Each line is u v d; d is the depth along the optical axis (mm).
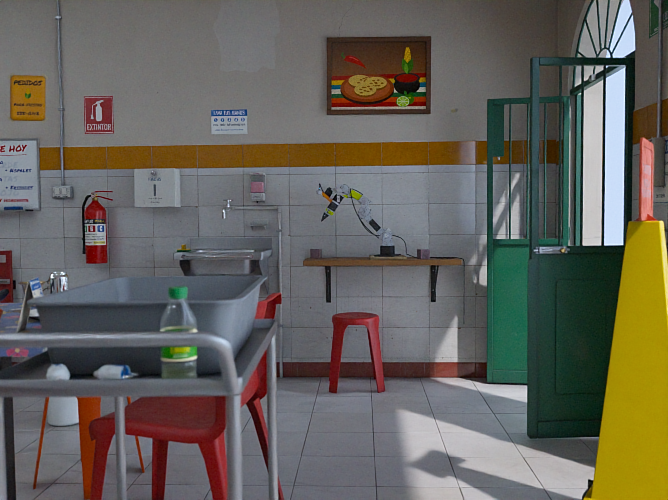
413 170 4284
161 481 2467
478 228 4282
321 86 4293
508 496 2487
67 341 984
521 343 4112
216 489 1925
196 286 1666
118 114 4365
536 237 3044
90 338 984
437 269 4064
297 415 3533
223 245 4352
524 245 4080
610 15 3777
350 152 4298
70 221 4407
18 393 1077
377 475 2701
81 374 1202
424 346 4336
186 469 2785
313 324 4363
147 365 1197
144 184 4237
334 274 4341
